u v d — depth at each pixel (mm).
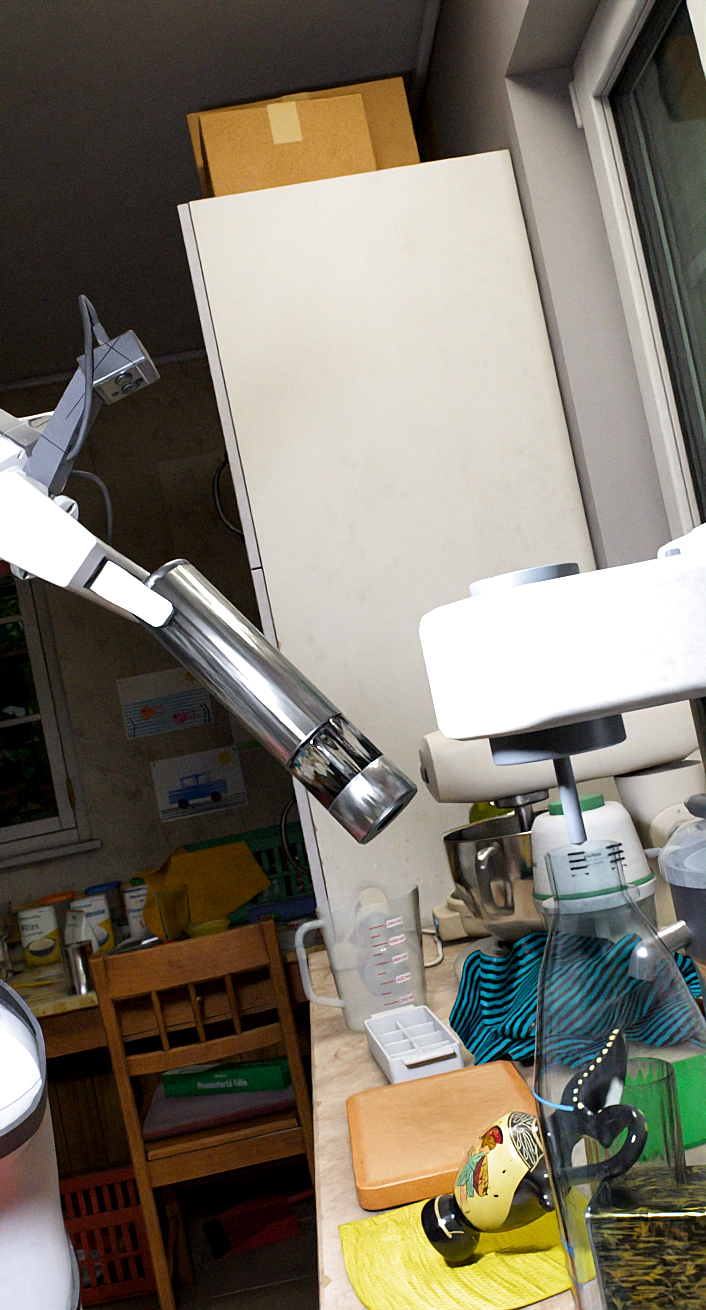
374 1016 1345
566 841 1270
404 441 1999
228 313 1991
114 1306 2813
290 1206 3094
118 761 4100
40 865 4063
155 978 2442
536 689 485
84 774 4090
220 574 4159
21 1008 791
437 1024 1281
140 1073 2474
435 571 1990
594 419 1969
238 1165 2496
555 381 2022
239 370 1987
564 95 1997
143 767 4104
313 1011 1555
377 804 729
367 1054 1318
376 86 2197
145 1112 2756
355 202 2017
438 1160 929
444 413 2006
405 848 1961
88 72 2356
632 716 1467
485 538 1999
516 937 1456
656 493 1969
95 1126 3634
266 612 1969
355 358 2002
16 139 2555
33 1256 765
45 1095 733
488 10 2003
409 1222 868
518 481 2008
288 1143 2507
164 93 2494
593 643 488
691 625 492
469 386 2012
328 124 2042
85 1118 3634
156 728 4113
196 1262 2978
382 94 2197
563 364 1985
